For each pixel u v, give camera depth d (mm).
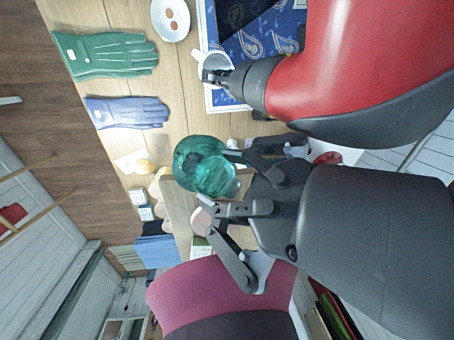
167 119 466
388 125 91
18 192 1272
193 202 323
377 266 52
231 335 144
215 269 176
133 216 1786
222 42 383
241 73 220
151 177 580
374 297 53
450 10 59
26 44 919
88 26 345
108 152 509
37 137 1207
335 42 84
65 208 1613
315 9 87
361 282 55
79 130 1213
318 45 94
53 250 1517
